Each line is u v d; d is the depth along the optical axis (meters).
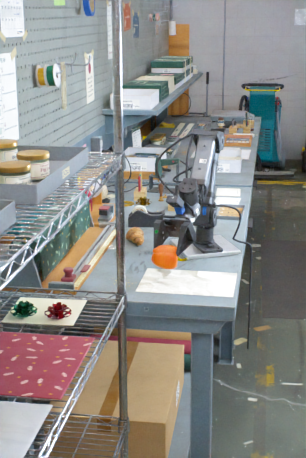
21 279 2.209
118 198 1.978
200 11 8.478
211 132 2.486
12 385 1.564
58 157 1.845
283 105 8.629
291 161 8.653
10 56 2.324
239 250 2.547
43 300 2.017
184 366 3.109
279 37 8.422
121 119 1.922
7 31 2.288
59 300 2.016
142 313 2.153
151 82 4.030
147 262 2.476
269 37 8.439
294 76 8.517
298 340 3.970
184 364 3.107
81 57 3.187
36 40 2.575
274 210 6.543
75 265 2.413
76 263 2.432
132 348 2.955
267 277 4.889
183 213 2.319
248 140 4.594
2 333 1.816
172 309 2.134
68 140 3.036
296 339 3.982
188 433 2.668
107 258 2.517
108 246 2.622
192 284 2.273
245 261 5.220
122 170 1.961
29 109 2.531
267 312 4.324
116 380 2.700
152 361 2.846
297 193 7.145
